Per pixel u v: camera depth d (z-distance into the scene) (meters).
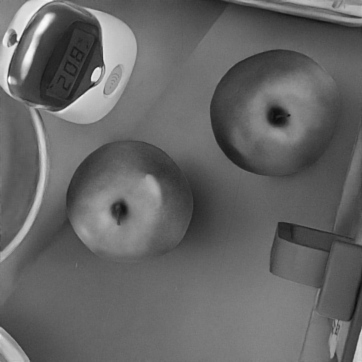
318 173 0.410
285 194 0.413
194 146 0.417
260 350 0.421
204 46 0.412
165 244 0.375
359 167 0.401
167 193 0.368
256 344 0.421
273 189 0.414
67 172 0.427
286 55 0.363
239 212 0.417
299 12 0.388
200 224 0.420
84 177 0.372
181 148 0.418
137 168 0.367
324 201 0.411
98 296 0.430
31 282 0.434
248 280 0.419
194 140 0.417
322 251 0.328
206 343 0.424
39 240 0.431
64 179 0.427
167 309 0.426
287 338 0.419
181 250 0.422
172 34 0.414
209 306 0.423
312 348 0.411
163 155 0.385
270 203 0.414
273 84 0.353
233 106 0.357
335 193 0.410
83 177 0.372
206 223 0.419
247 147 0.359
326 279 0.314
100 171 0.367
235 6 0.409
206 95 0.414
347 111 0.406
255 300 0.419
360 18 0.385
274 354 0.420
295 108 0.353
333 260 0.313
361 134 0.400
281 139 0.357
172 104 0.417
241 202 0.416
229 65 0.411
